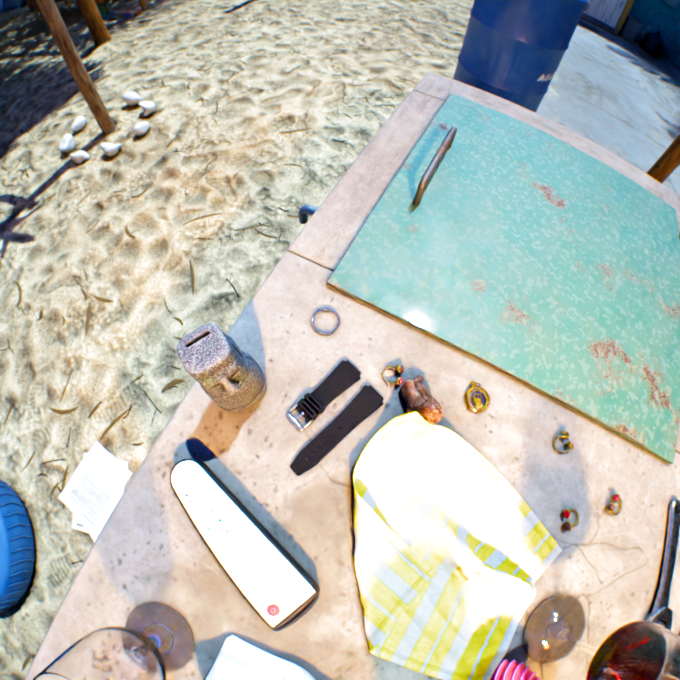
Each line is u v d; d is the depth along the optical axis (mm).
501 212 468
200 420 364
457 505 328
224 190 1618
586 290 419
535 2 1065
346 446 355
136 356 1292
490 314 404
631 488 325
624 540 303
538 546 307
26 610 891
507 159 515
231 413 368
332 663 271
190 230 1527
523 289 418
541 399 371
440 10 2668
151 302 1383
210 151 1741
